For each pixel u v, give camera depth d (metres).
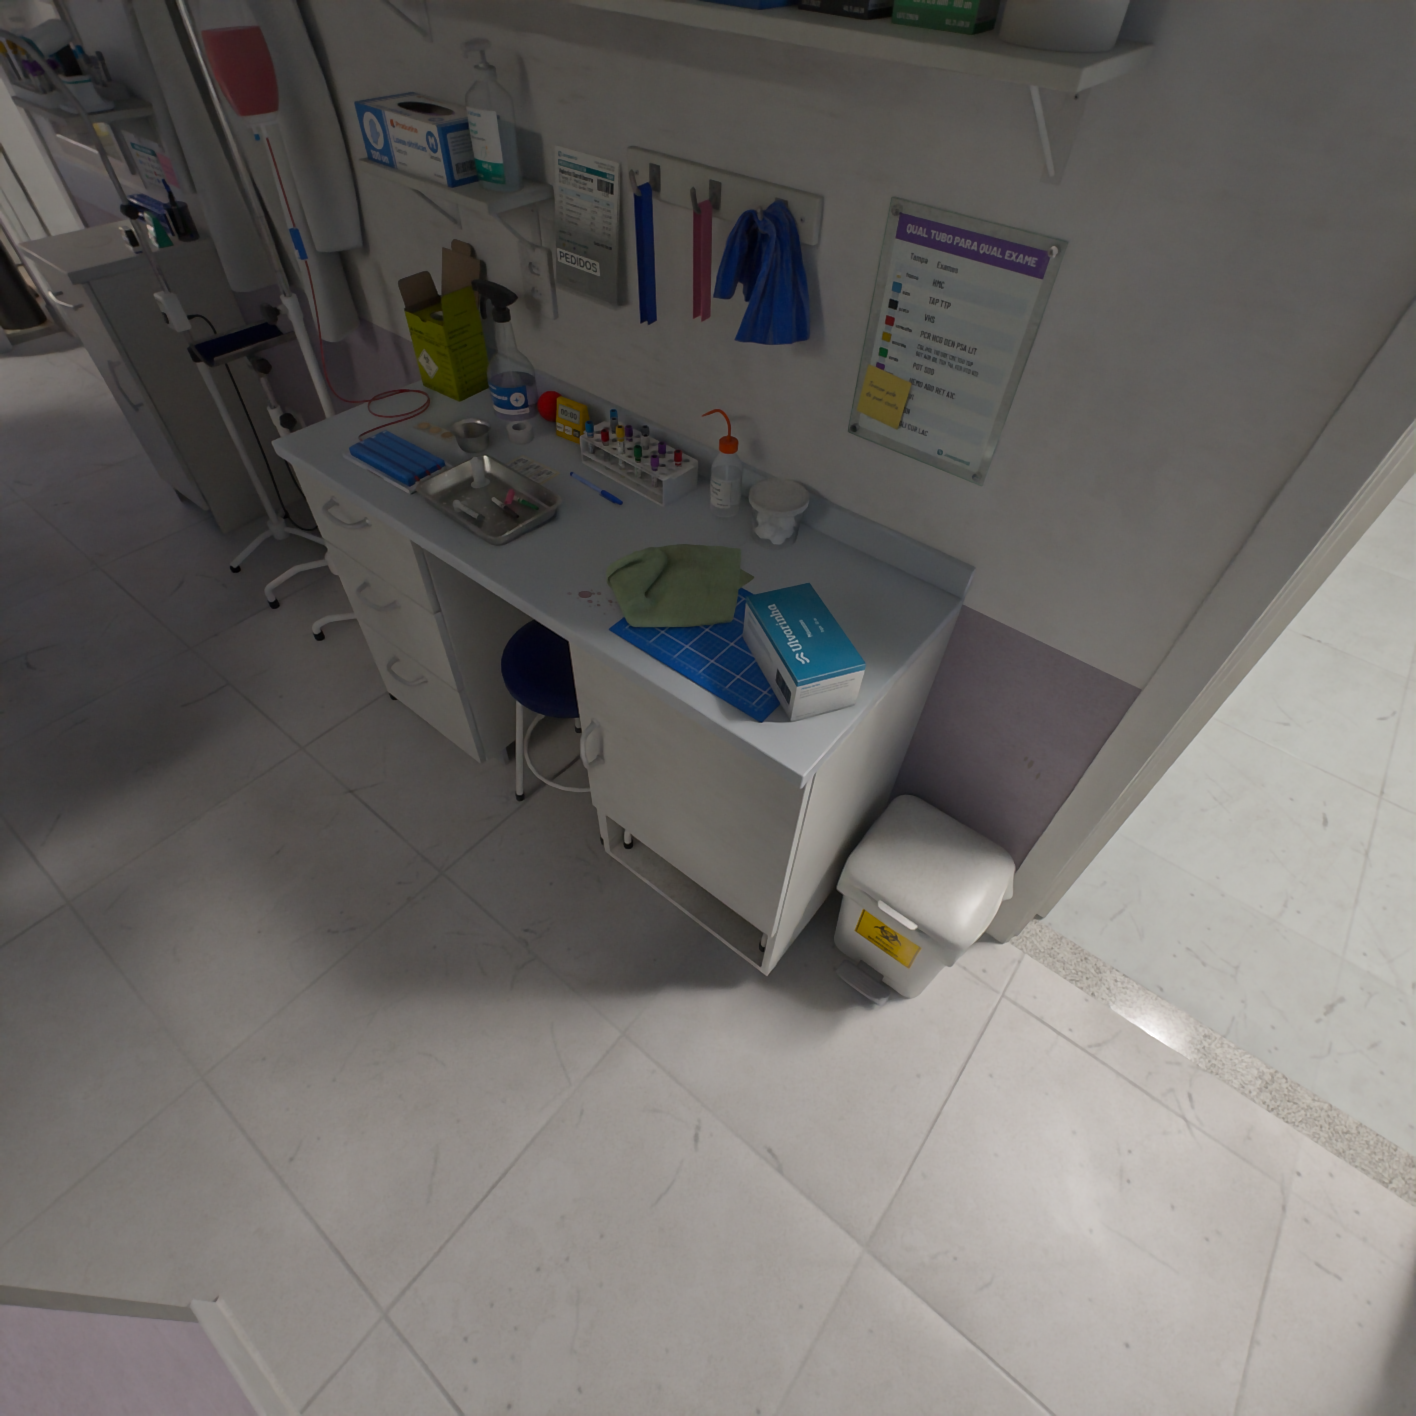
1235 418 0.898
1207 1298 1.346
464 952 1.711
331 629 2.383
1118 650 1.167
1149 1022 1.665
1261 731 2.246
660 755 1.289
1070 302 0.936
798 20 0.770
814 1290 1.332
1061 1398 1.251
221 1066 1.536
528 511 1.395
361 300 1.922
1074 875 1.663
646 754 1.321
